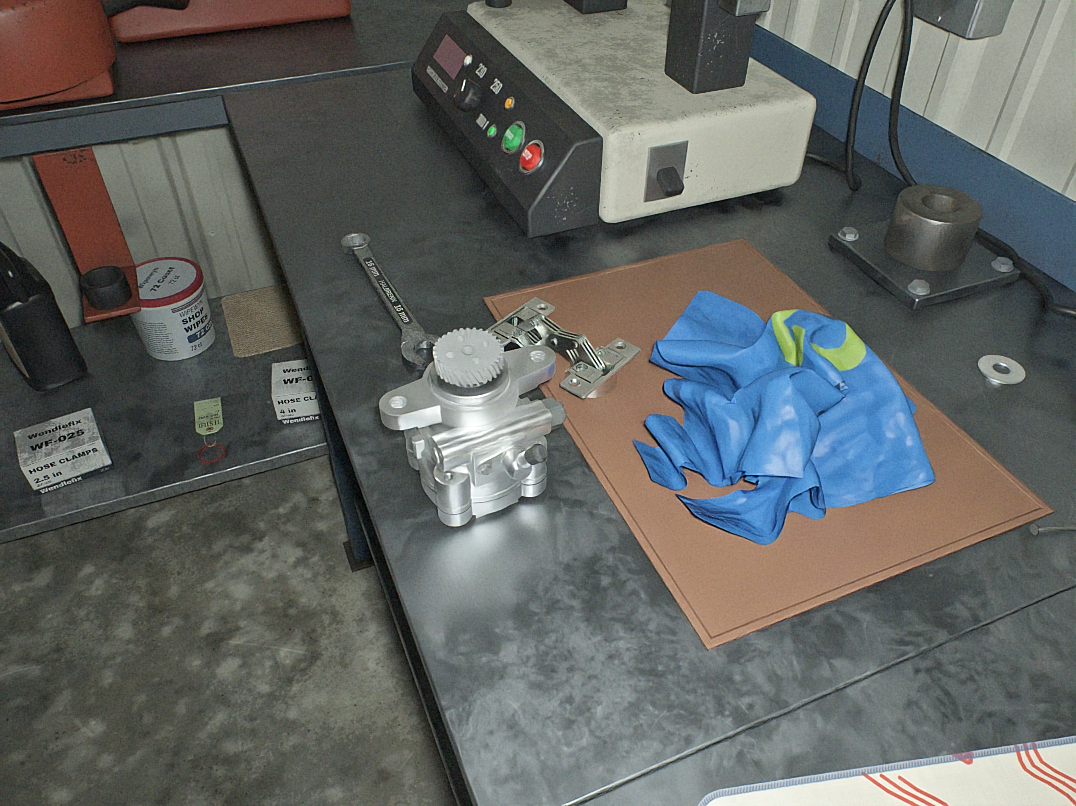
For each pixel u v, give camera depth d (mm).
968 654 480
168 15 1173
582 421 617
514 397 511
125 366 1748
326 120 1003
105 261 1181
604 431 610
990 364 673
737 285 751
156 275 1716
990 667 474
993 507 560
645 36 927
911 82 922
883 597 509
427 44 1009
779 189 889
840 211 856
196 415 1638
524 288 743
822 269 776
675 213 849
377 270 753
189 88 1069
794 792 419
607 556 529
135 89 1065
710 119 779
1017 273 756
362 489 570
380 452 594
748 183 842
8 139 1044
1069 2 739
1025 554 534
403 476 577
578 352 677
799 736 443
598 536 541
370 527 1439
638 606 502
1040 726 449
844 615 499
